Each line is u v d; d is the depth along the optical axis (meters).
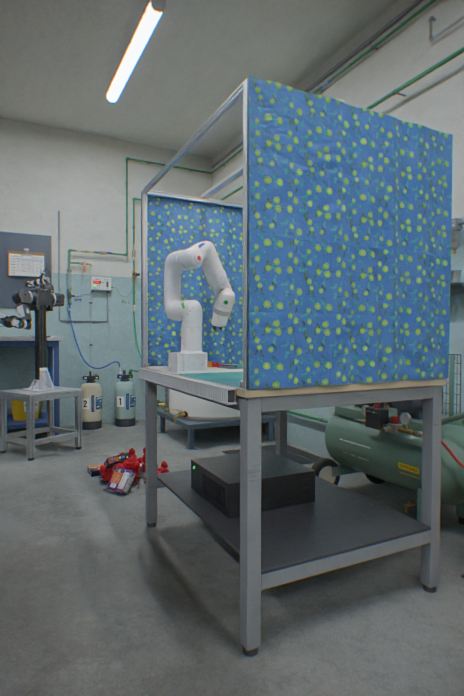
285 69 3.472
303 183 1.277
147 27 2.878
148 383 2.102
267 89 1.215
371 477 2.715
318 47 3.205
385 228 1.411
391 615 1.448
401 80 2.730
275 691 1.135
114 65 3.421
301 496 1.773
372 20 2.926
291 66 3.433
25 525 2.141
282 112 1.234
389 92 2.816
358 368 1.385
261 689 1.142
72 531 2.077
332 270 1.314
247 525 1.246
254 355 1.221
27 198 4.344
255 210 1.214
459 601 1.524
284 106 1.237
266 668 1.215
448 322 1.553
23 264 4.289
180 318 1.831
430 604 1.508
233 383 1.366
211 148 4.936
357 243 1.372
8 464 3.169
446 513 2.293
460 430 2.028
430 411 1.563
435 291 1.521
